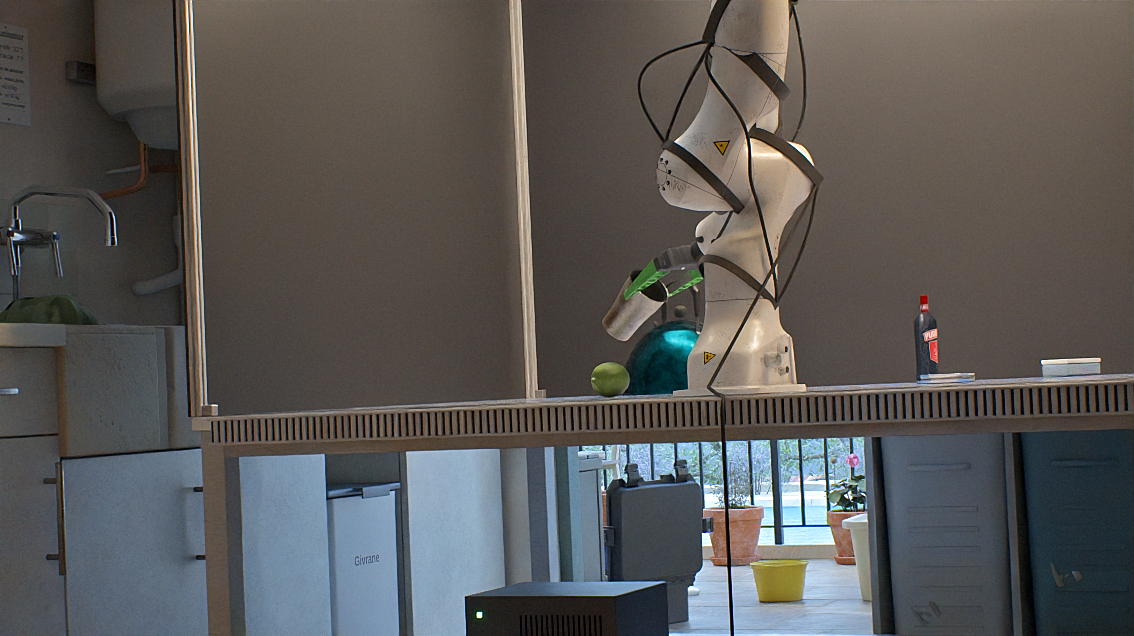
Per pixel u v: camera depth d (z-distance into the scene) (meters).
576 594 3.671
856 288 4.335
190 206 3.439
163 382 3.922
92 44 4.800
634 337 4.528
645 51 4.527
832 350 4.353
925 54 4.283
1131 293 4.115
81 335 3.694
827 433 3.017
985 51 4.235
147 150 4.713
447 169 4.320
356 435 3.280
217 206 3.538
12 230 4.327
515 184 4.615
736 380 3.101
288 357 3.718
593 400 3.203
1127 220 4.119
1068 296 4.163
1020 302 4.200
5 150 4.495
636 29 4.536
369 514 4.652
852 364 4.336
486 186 4.483
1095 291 4.142
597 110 4.569
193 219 3.437
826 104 4.365
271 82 3.715
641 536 6.489
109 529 3.760
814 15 4.378
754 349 3.123
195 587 3.998
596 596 3.629
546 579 4.544
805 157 3.233
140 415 3.842
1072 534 4.371
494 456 5.227
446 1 4.357
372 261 4.013
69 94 4.711
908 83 4.297
